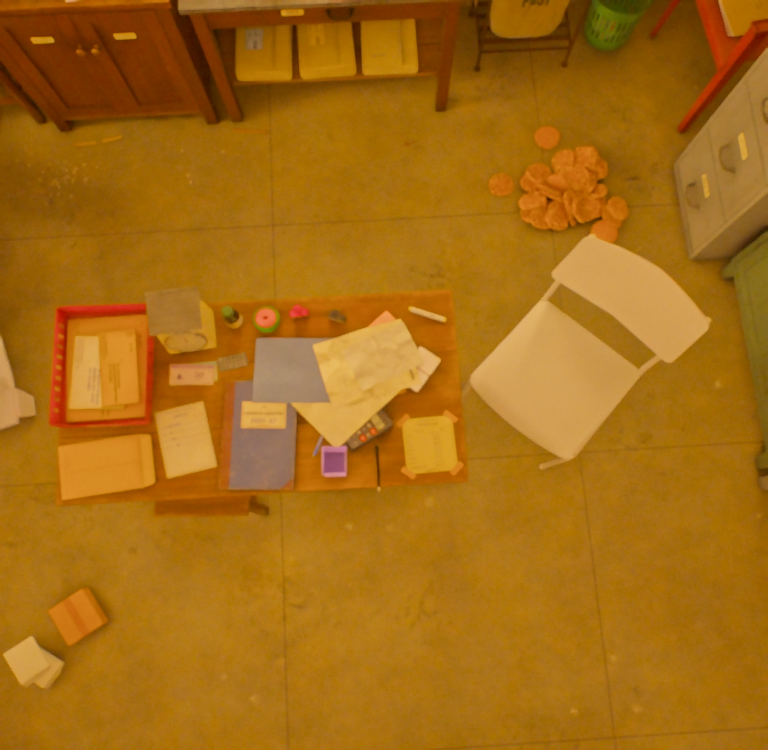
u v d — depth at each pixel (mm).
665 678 2675
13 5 2399
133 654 2687
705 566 2767
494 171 3144
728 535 2794
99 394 2118
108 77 2821
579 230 3082
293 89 3232
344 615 2721
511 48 3285
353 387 2102
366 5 2480
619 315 2372
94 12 2471
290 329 2188
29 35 2572
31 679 2541
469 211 3100
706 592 2745
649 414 2901
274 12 2534
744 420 2897
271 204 3104
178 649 2692
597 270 2261
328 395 2118
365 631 2708
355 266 3041
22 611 2720
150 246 3058
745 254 2818
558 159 3118
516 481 2838
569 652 2694
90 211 3094
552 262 3048
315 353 2152
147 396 2125
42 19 2486
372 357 2132
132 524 2795
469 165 3150
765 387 2728
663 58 3276
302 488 2080
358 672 2675
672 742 2625
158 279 3024
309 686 2664
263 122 3194
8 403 2778
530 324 2527
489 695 2659
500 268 3041
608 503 2820
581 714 2645
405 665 2682
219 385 2148
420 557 2771
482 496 2824
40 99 2935
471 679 2671
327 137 3178
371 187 3124
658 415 2900
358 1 2457
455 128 3191
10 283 3018
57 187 3119
